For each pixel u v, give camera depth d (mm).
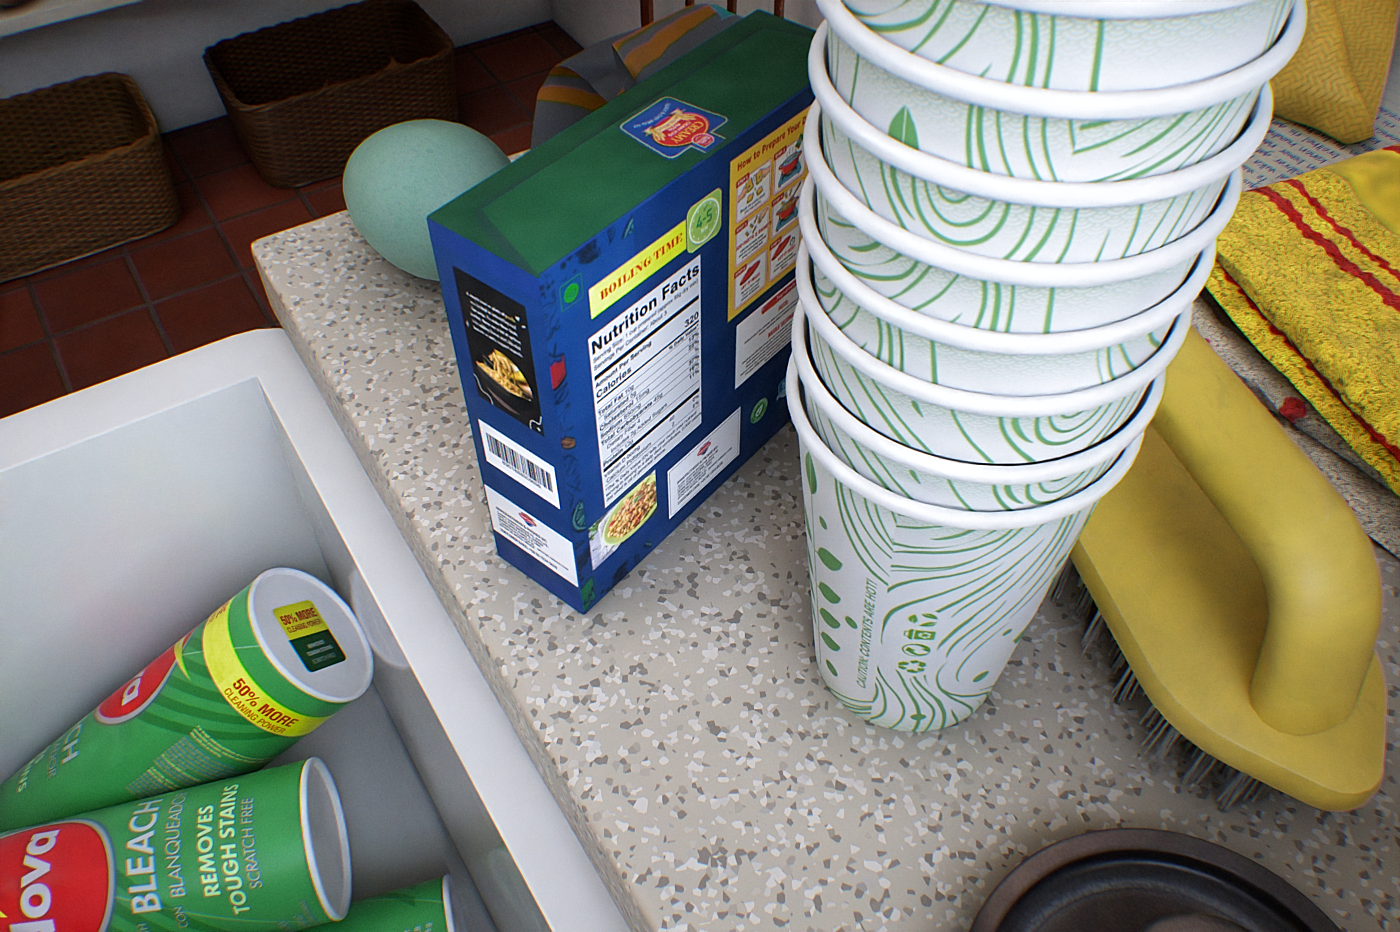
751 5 1778
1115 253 194
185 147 2138
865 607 285
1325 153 520
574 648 349
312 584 524
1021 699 337
